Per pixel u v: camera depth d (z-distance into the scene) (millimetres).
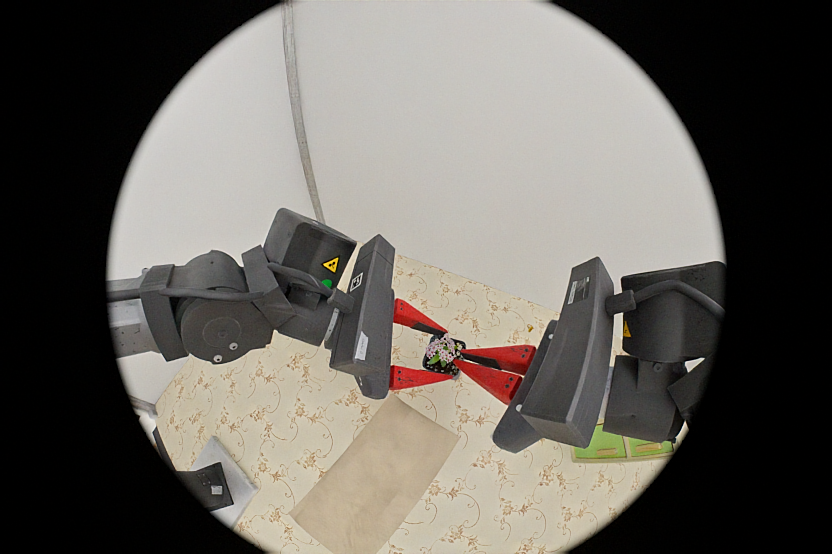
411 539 131
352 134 345
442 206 391
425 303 438
